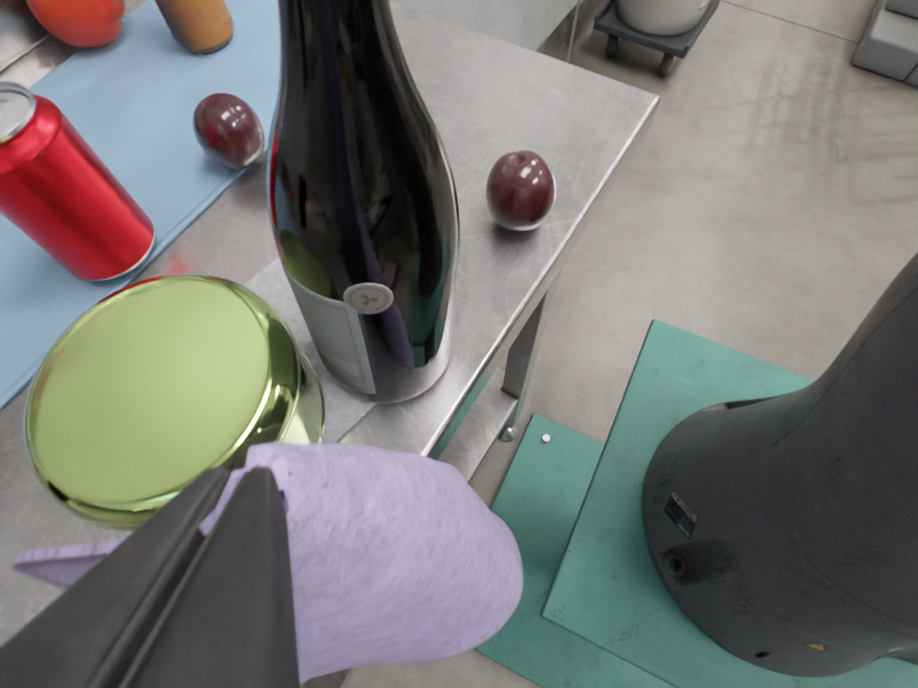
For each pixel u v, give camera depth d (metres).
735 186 1.541
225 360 0.252
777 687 0.412
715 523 0.385
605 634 0.434
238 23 0.497
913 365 0.196
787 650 0.380
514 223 0.350
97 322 0.265
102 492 0.226
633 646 0.430
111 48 0.489
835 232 1.455
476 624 0.330
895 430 0.212
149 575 0.072
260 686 0.057
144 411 0.242
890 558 0.253
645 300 1.381
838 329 1.322
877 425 0.222
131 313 0.266
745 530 0.356
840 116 1.655
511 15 1.171
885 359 0.213
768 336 1.321
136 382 0.249
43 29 0.495
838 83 1.723
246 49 0.479
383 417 0.318
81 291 0.365
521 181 0.330
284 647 0.066
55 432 0.239
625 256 1.445
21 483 0.308
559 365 1.308
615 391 1.272
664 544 0.440
